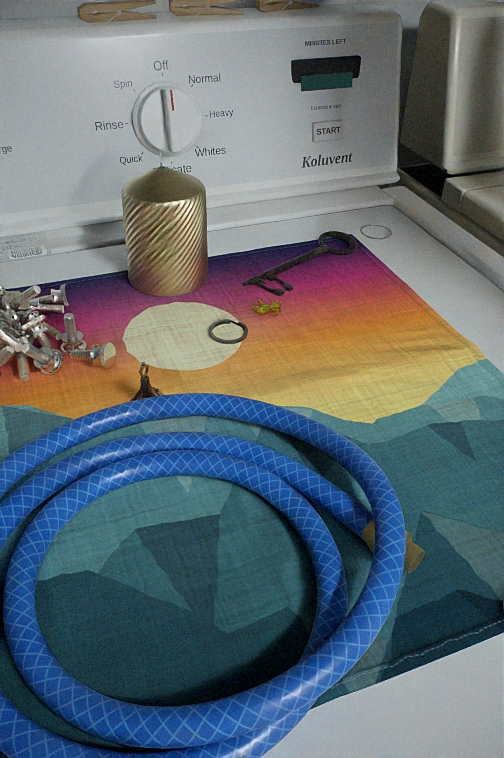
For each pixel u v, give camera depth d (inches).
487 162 31.37
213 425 16.93
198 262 21.66
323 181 28.87
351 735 11.19
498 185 30.33
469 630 12.71
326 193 28.99
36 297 21.60
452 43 28.73
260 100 26.56
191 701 11.50
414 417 17.46
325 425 17.14
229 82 25.86
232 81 25.88
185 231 20.59
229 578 13.45
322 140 27.98
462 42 28.71
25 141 24.09
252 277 22.42
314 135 27.77
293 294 22.12
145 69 24.60
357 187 29.41
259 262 23.80
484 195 29.25
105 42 23.78
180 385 18.18
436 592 13.34
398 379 18.64
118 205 26.18
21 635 11.71
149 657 12.10
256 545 14.04
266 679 11.84
